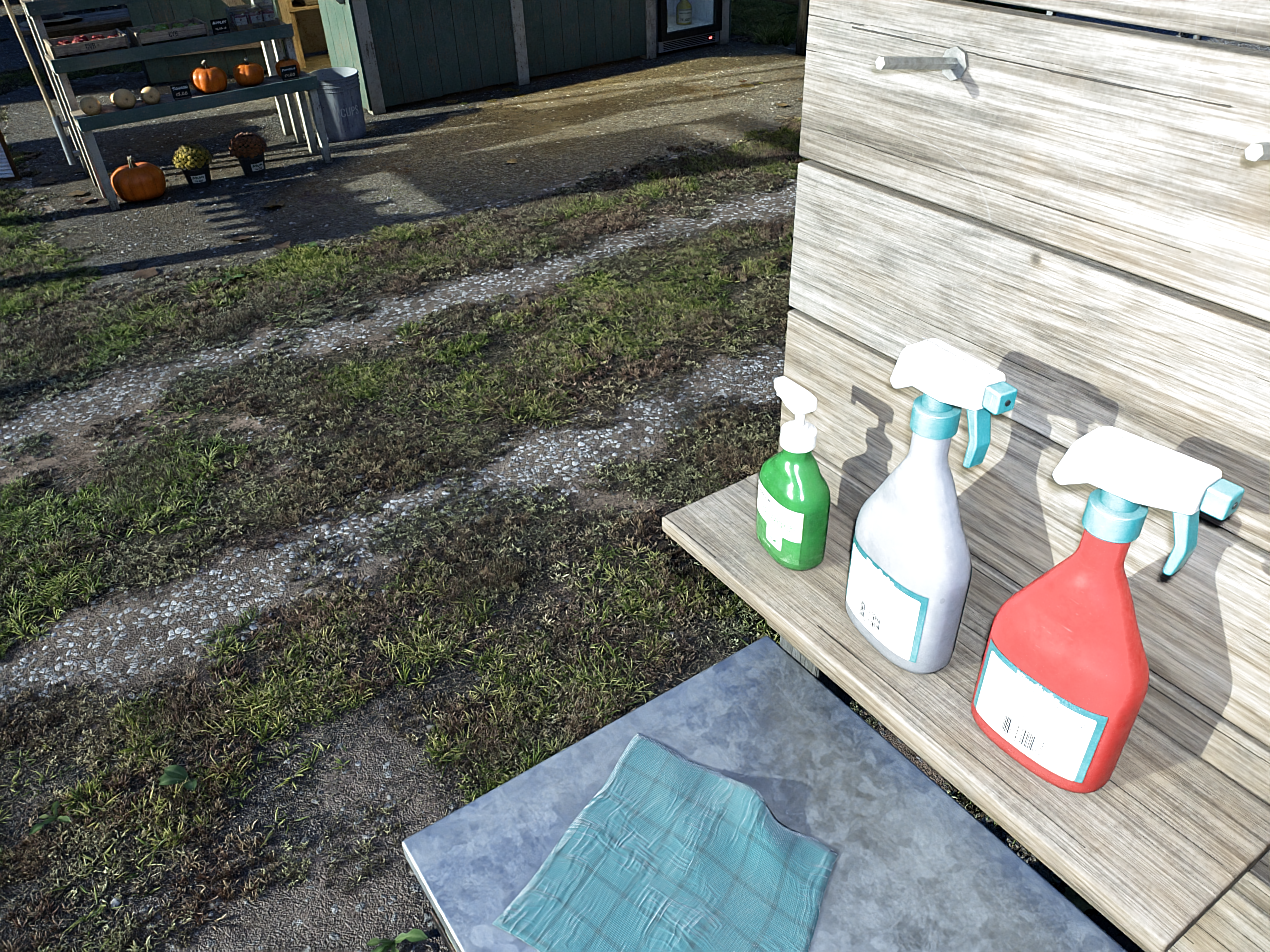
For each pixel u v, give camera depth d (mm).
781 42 7488
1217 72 523
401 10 6066
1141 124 567
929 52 671
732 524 929
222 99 5011
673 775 1020
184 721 2187
